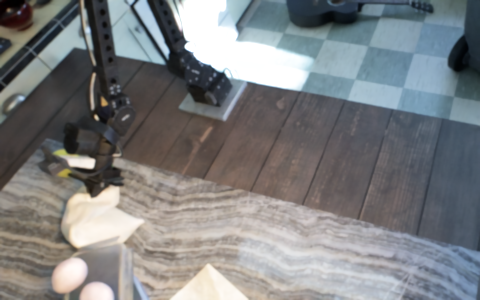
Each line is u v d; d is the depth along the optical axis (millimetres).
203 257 972
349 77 2436
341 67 2488
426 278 908
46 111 1281
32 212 1075
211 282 935
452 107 2255
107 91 925
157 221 1034
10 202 1097
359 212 1011
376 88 2372
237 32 2741
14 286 964
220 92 1197
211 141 1168
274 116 1204
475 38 2085
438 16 2688
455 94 2305
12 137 1230
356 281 915
